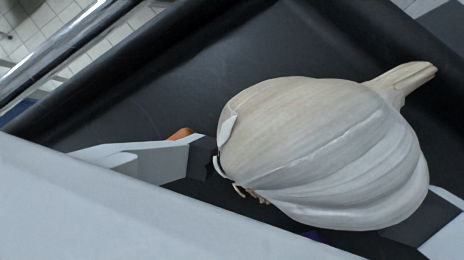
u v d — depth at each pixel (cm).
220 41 9.4
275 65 8.8
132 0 9.7
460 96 5.9
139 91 10.4
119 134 10.7
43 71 11.2
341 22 7.4
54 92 9.2
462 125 6.5
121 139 10.7
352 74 8.1
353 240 8.0
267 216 8.8
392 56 6.7
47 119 10.3
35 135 11.2
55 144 11.8
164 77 10.1
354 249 8.0
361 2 6.4
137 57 9.0
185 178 9.8
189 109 9.7
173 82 10.0
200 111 9.6
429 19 13.5
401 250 7.6
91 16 9.8
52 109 9.7
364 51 7.5
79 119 11.3
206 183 9.5
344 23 7.3
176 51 9.8
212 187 9.4
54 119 10.6
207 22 9.0
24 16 127.3
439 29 13.4
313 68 8.4
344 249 8.1
